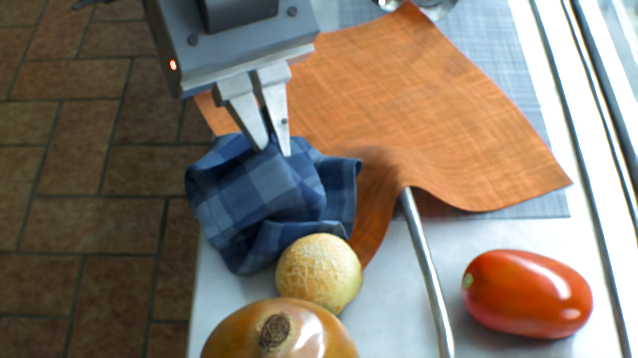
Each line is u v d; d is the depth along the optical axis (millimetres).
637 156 545
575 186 553
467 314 485
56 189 1740
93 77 1986
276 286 499
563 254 514
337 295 465
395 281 502
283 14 464
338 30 660
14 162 1794
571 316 445
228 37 454
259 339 378
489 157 567
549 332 449
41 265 1603
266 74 477
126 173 1771
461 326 480
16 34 2115
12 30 2128
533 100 609
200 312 486
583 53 638
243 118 474
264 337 379
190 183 548
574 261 511
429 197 545
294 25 464
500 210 537
